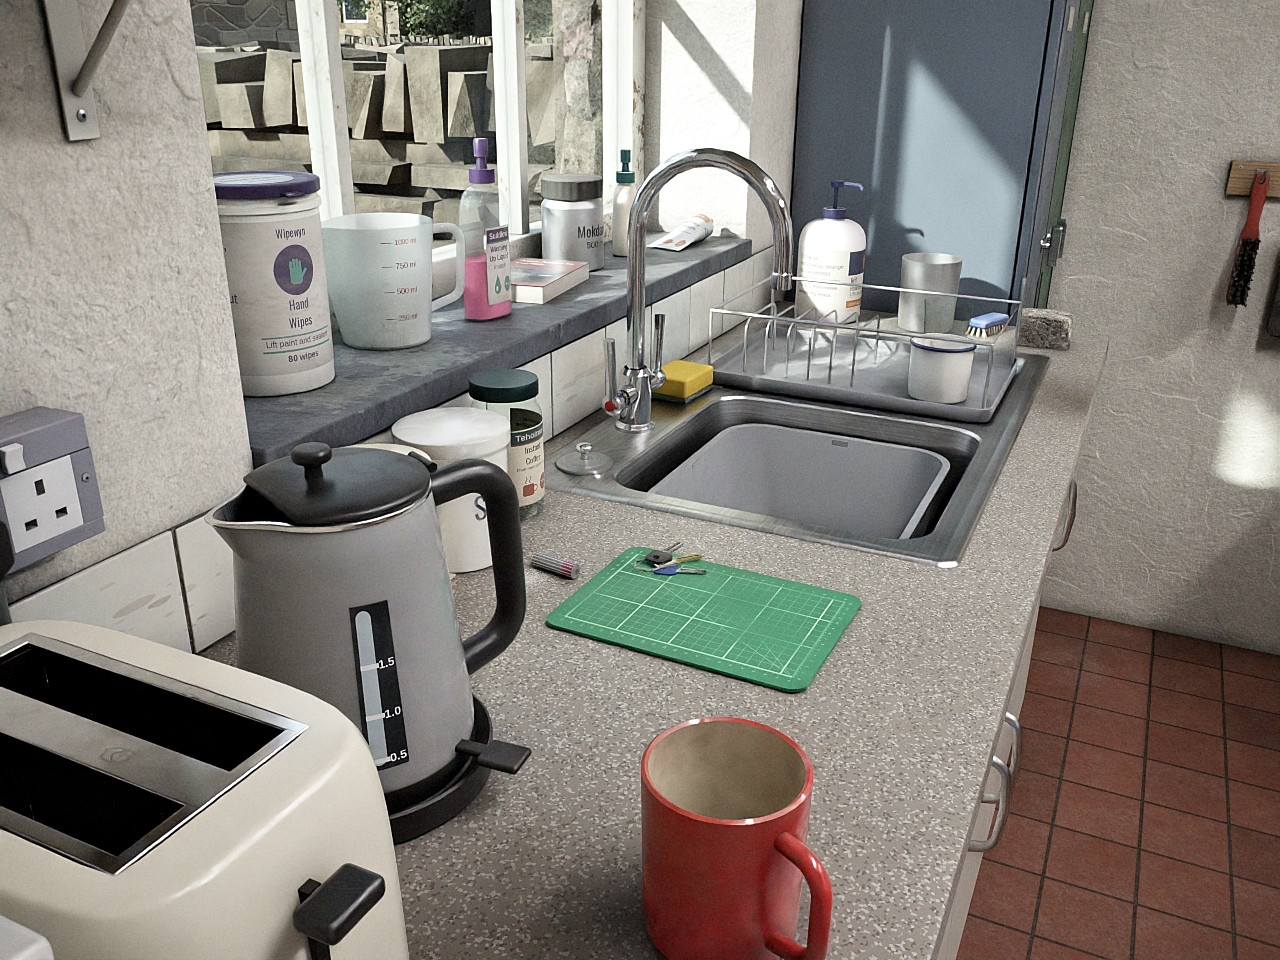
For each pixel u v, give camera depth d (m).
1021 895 1.877
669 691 0.848
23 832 0.412
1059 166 2.232
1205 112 2.317
